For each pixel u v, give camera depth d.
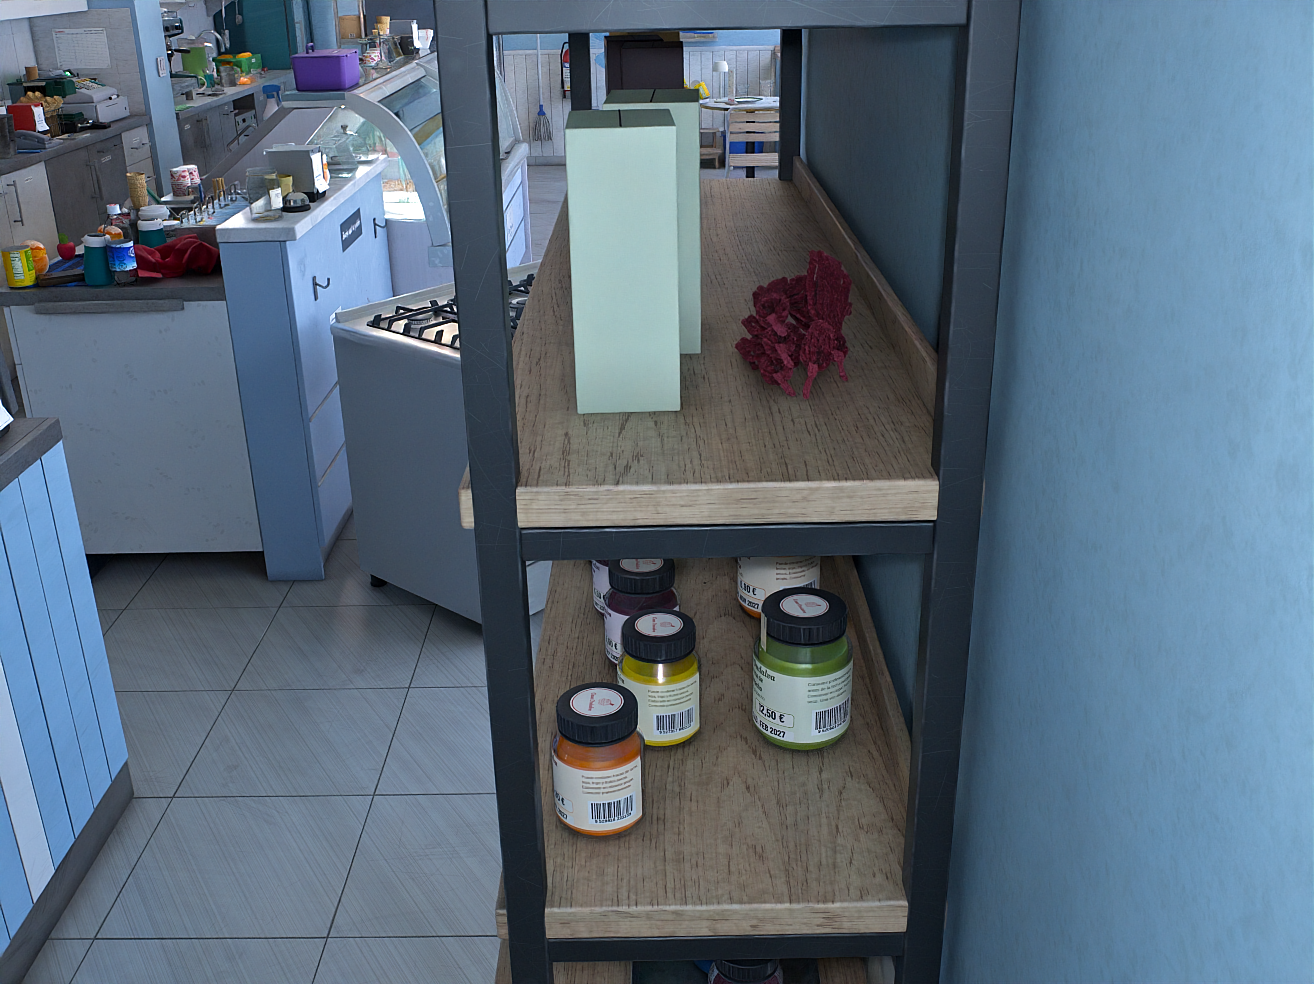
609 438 0.773
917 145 0.915
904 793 0.908
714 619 1.166
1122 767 0.522
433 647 3.480
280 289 3.520
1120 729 0.524
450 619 3.624
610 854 0.866
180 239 3.679
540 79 10.801
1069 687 0.590
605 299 0.786
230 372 3.611
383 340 3.377
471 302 0.664
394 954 2.412
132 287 3.528
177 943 2.445
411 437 3.432
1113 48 0.516
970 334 0.672
